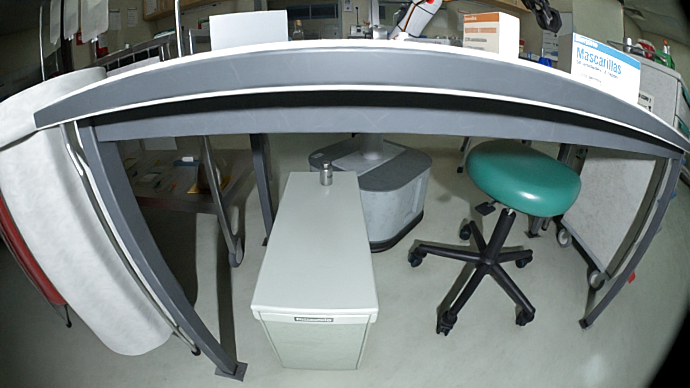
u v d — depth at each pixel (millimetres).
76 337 452
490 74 109
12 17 1212
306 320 392
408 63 114
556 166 482
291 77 123
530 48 2195
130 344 396
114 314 373
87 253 319
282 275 451
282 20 310
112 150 239
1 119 142
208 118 191
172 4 2394
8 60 1757
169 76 127
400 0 2382
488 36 286
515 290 562
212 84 128
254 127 191
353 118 180
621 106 90
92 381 332
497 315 598
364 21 2577
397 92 168
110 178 236
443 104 167
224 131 195
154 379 437
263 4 2806
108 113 197
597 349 265
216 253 972
